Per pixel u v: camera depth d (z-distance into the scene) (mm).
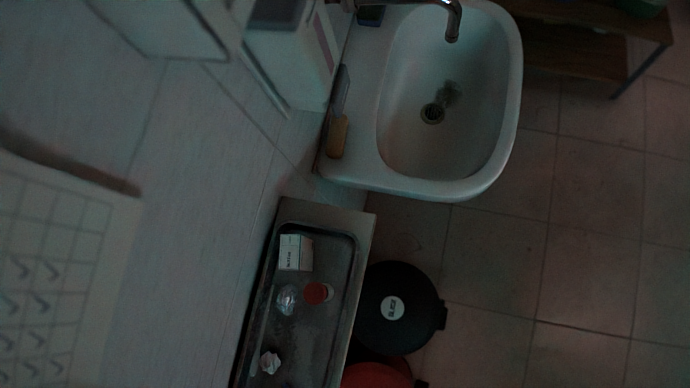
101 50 226
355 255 525
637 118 1420
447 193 677
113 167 259
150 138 292
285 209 586
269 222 572
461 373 1335
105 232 247
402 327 1020
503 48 752
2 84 164
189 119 336
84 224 228
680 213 1306
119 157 263
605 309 1290
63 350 223
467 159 815
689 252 1267
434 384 1343
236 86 404
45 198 196
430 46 883
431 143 847
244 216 486
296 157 634
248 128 450
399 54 839
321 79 429
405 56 873
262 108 476
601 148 1422
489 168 673
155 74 281
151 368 343
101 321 255
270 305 554
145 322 326
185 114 329
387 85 799
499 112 734
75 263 225
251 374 534
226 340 501
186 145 340
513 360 1312
